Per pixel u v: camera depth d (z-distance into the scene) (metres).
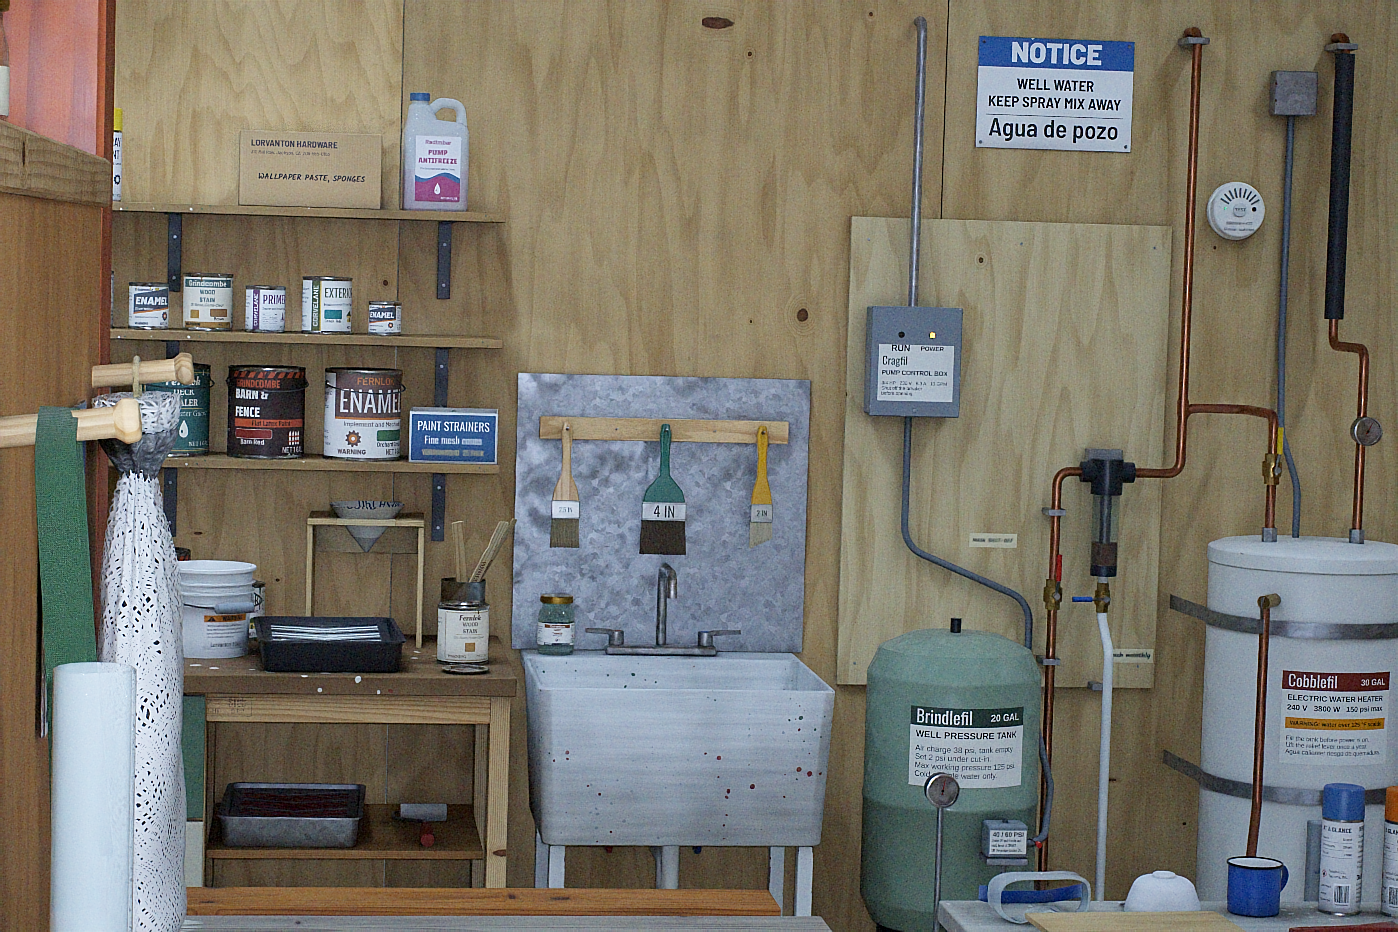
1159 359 6.863
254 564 6.665
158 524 2.311
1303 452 6.939
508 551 6.732
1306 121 6.885
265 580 6.671
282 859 6.718
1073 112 6.814
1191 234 6.783
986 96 6.788
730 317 6.755
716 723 6.210
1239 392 6.911
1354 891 4.726
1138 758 6.942
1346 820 4.716
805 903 6.290
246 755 6.693
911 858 6.427
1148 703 6.936
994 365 6.817
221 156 6.594
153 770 2.267
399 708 6.090
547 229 6.692
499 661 6.318
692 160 6.720
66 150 1.973
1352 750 6.467
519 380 6.700
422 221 6.657
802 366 6.783
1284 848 6.488
